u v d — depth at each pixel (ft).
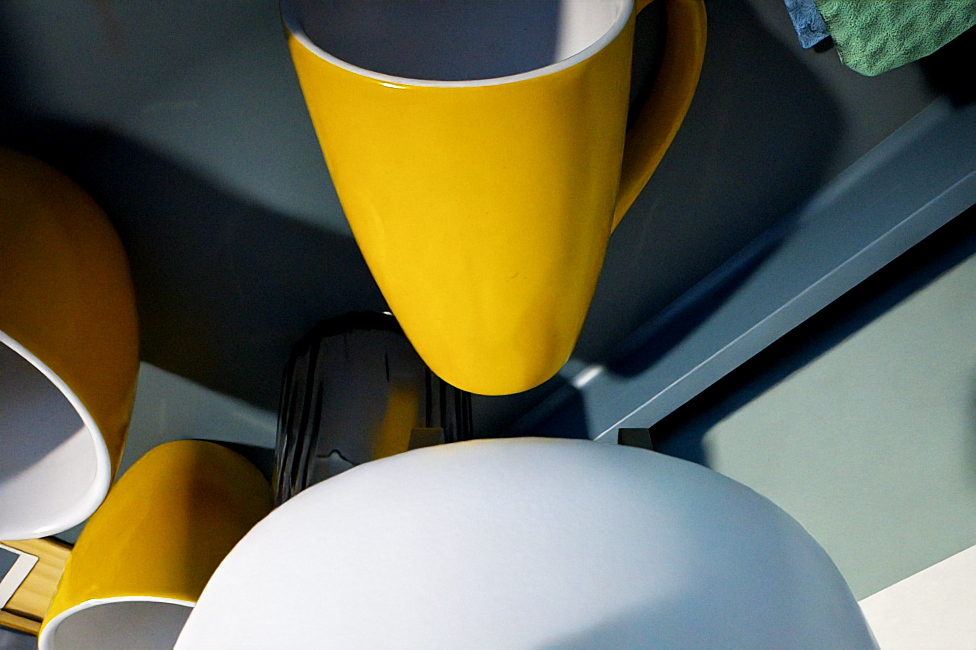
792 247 0.922
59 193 0.711
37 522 0.733
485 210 0.598
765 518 0.221
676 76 0.750
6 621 1.262
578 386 1.083
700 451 1.215
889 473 0.976
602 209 0.668
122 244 0.801
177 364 0.968
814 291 0.878
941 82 0.827
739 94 0.807
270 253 0.870
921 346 1.025
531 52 0.713
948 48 0.800
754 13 0.749
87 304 0.661
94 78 0.713
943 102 0.841
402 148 0.556
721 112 0.818
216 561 0.902
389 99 0.526
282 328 0.949
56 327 0.613
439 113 0.529
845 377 1.087
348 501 0.207
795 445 1.095
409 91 0.518
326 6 0.618
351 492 0.211
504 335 0.734
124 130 0.751
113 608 1.040
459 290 0.673
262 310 0.925
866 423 1.031
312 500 0.218
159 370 0.971
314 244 0.869
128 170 0.780
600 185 0.640
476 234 0.617
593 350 1.044
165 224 0.828
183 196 0.808
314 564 0.188
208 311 0.916
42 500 0.750
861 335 1.100
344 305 0.936
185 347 0.950
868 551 0.950
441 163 0.562
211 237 0.846
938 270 1.059
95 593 0.827
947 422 0.953
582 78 0.542
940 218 0.826
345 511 0.203
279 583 0.188
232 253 0.864
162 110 0.742
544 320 0.734
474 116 0.531
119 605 1.051
